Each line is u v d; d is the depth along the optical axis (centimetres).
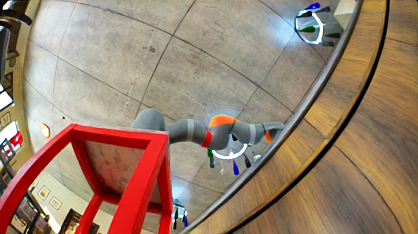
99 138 35.6
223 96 241.8
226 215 65.2
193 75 224.3
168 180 45.5
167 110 248.3
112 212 408.1
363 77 28.9
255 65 219.9
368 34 25.7
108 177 47.7
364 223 15.1
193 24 187.8
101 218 383.9
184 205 370.8
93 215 40.9
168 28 187.9
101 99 229.8
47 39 143.8
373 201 15.9
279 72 225.1
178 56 209.4
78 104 228.6
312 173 37.5
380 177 16.7
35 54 147.2
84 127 36.0
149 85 226.9
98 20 162.0
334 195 27.2
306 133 47.0
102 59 197.1
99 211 400.5
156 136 38.1
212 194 350.7
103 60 198.2
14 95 138.2
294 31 191.5
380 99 21.8
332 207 25.8
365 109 26.7
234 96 242.4
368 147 23.0
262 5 173.4
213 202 367.2
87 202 391.4
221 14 181.8
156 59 208.8
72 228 469.5
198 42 201.3
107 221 391.3
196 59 213.1
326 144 38.0
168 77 223.3
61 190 335.4
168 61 211.8
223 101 245.7
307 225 29.4
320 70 221.4
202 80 228.6
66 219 276.7
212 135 87.9
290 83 233.8
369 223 13.9
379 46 22.0
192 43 201.5
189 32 193.3
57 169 317.4
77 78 204.4
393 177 13.0
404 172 10.2
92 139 35.7
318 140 40.7
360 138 26.2
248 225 49.4
